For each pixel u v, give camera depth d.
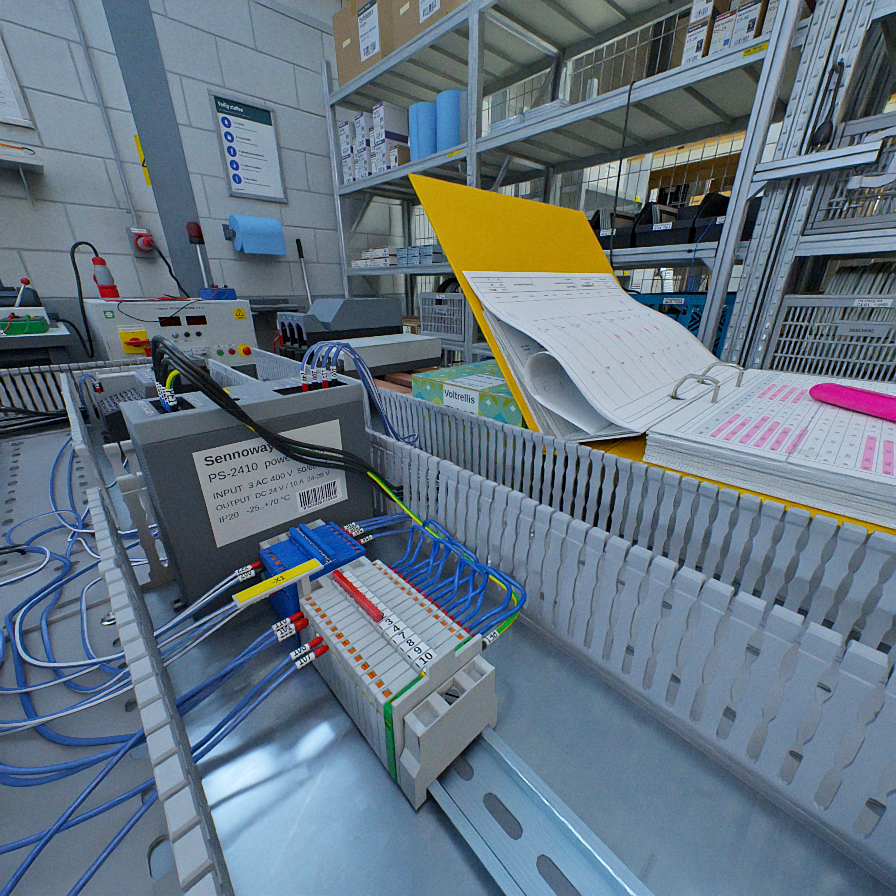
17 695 0.205
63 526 0.334
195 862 0.085
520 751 0.179
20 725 0.178
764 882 0.143
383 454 0.317
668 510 0.262
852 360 1.082
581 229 0.544
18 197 1.808
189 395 0.243
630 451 0.312
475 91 1.651
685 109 1.449
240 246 2.256
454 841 0.151
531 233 0.460
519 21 1.693
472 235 0.390
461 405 0.417
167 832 0.154
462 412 0.375
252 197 2.362
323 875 0.143
